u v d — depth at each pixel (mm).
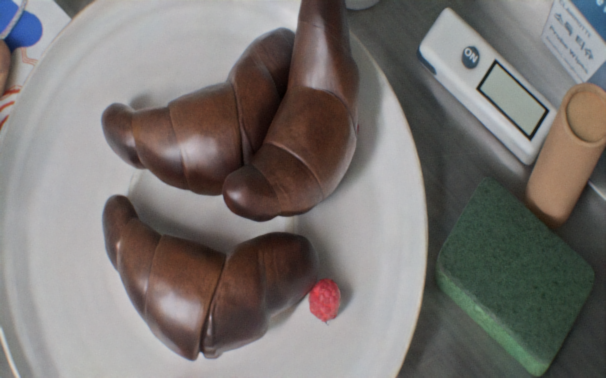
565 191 839
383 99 882
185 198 867
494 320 842
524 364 855
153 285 790
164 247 798
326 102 824
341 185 880
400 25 934
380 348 839
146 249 799
